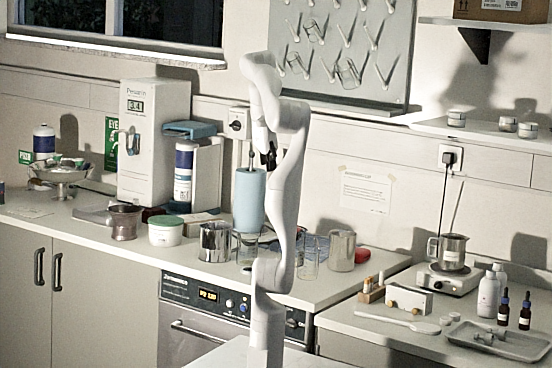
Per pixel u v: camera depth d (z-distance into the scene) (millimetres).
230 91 3685
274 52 3518
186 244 3281
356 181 3413
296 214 2409
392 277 3055
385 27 3246
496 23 2753
